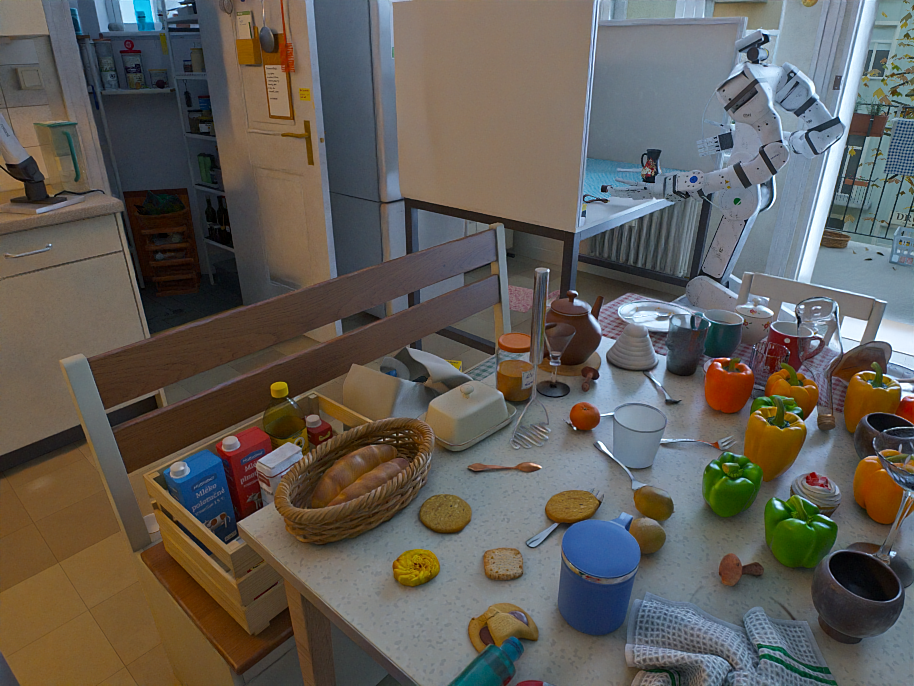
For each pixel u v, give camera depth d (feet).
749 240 10.825
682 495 2.865
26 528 6.010
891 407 3.117
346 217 10.353
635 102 10.484
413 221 8.585
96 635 4.886
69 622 4.993
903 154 13.319
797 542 2.318
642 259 11.768
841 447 3.210
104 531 6.001
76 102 7.657
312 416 4.247
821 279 13.062
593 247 12.599
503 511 2.768
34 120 7.386
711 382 3.477
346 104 9.383
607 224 7.356
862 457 2.958
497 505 2.806
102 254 6.819
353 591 2.344
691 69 9.665
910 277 13.253
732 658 1.916
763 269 10.829
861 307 4.652
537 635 2.151
